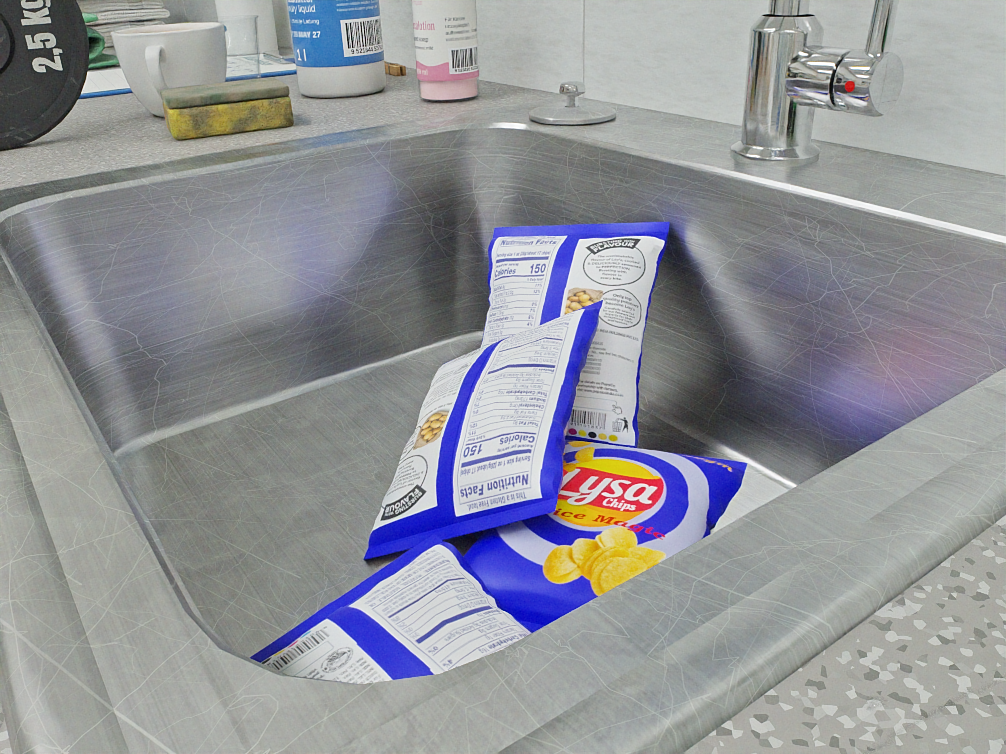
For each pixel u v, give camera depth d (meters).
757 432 0.518
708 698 0.151
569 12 0.735
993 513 0.197
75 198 0.509
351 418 0.595
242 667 0.163
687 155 0.529
